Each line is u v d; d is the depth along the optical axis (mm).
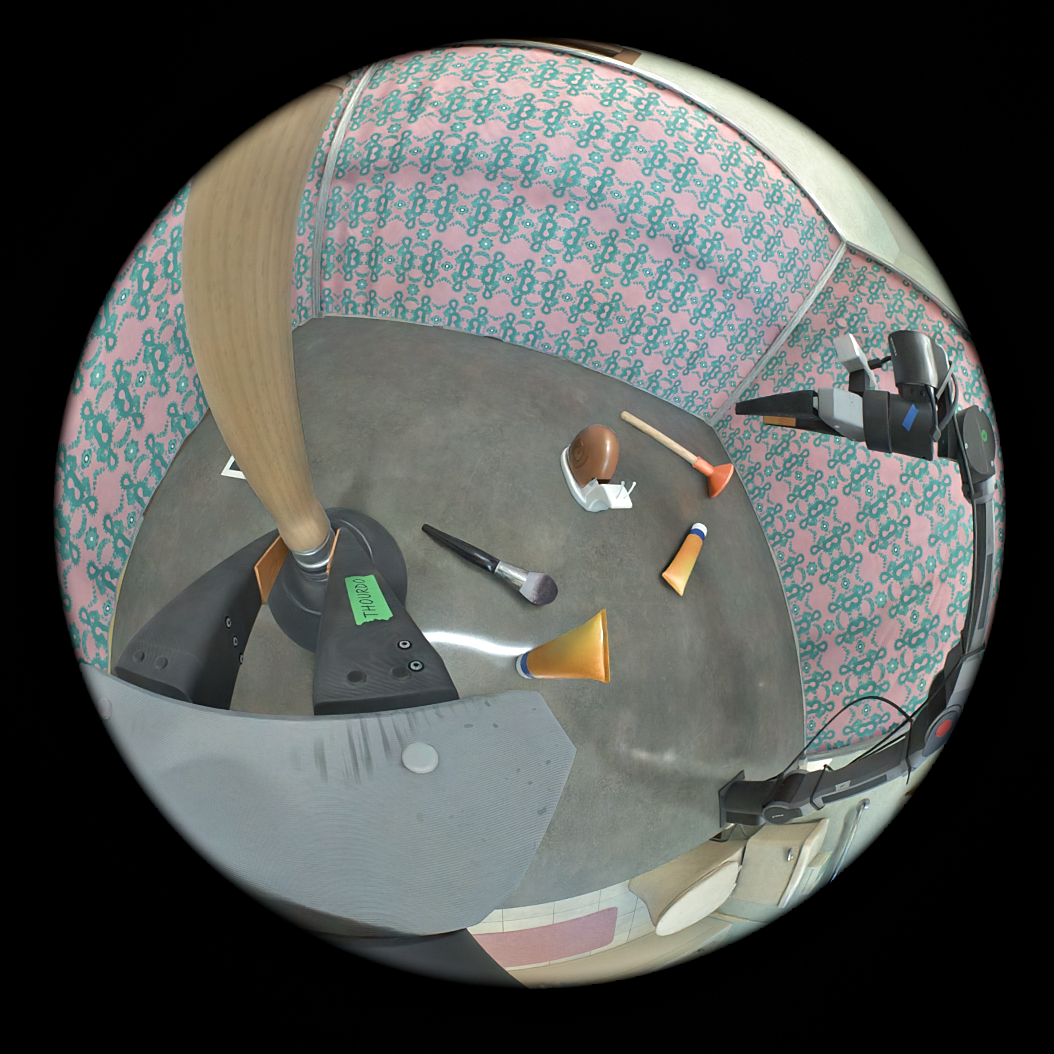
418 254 511
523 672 289
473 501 420
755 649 437
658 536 507
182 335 168
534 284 606
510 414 558
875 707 187
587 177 346
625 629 383
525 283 604
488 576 366
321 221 340
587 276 581
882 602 281
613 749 280
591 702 311
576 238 497
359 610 72
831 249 252
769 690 390
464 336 699
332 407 428
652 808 233
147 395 134
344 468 376
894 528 276
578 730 286
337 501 346
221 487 277
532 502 454
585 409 661
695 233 423
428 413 490
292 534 100
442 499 405
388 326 633
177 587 178
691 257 488
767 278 457
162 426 195
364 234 432
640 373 817
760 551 620
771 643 460
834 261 270
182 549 204
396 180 314
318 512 110
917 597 179
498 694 50
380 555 195
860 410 127
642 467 608
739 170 200
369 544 188
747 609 488
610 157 287
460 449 467
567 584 395
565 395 668
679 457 699
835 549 446
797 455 586
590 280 592
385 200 358
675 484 621
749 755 300
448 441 468
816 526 516
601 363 800
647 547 483
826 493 488
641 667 357
